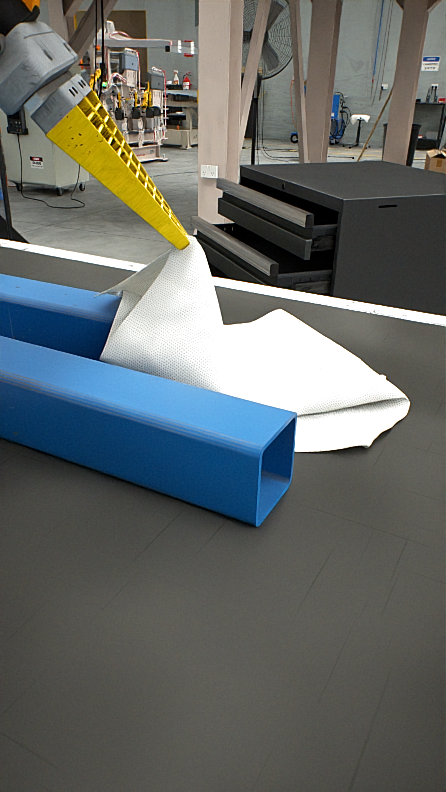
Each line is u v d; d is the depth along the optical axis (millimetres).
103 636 268
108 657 259
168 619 277
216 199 4312
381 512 349
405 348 563
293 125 13043
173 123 13218
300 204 2354
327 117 6035
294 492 364
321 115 5866
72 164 6760
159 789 213
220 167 4209
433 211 1779
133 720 234
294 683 250
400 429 432
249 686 248
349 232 1710
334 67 5840
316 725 234
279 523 338
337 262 1738
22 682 248
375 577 303
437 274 1880
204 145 4196
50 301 502
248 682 250
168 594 290
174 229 426
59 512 342
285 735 230
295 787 214
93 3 6435
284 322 582
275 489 361
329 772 219
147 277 483
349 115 12519
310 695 245
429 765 222
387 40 11224
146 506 349
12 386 379
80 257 814
